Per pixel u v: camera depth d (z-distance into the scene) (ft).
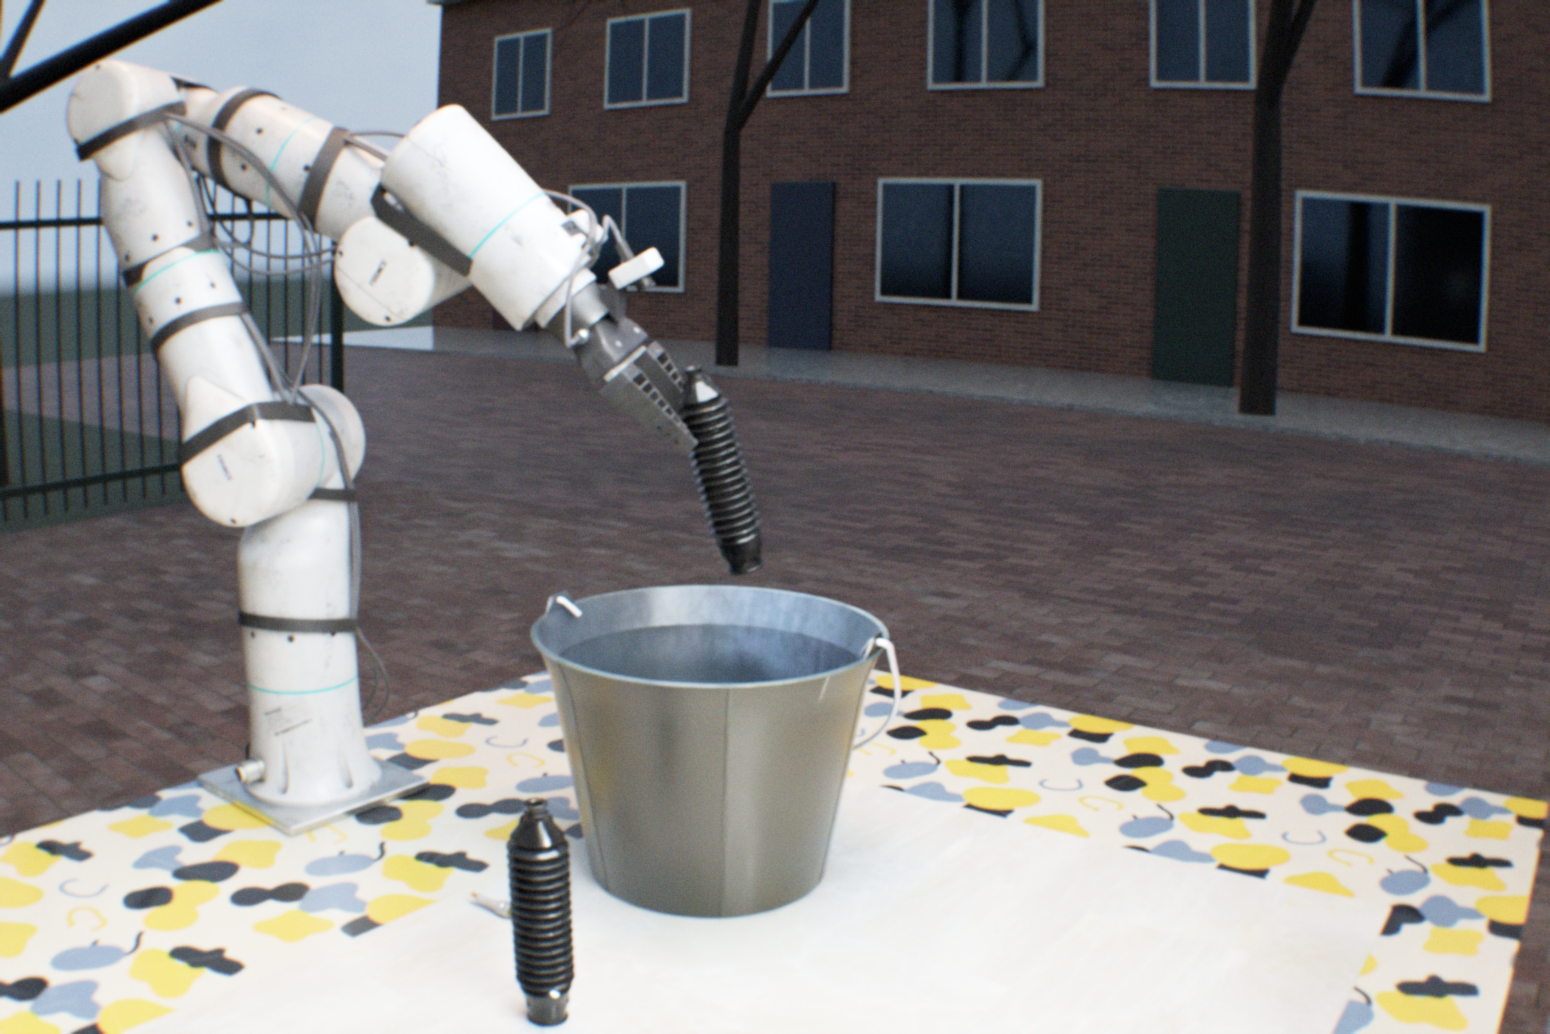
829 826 3.945
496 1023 3.164
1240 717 13.062
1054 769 4.997
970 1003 3.334
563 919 3.116
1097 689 13.985
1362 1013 3.157
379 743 5.058
